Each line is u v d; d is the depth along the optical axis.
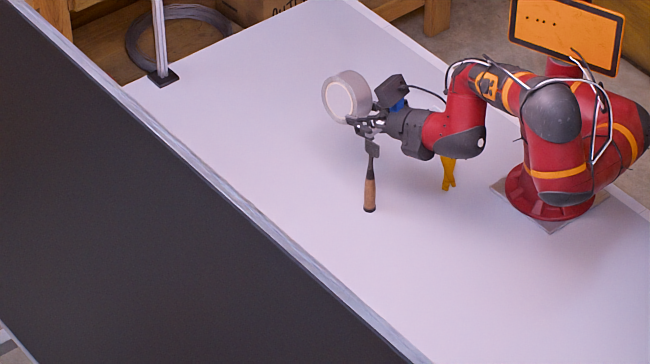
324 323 2.095
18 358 4.335
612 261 3.488
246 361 2.362
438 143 3.327
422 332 3.330
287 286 2.137
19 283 3.123
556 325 3.344
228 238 2.223
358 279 3.446
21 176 2.831
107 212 2.559
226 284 2.298
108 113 2.379
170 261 2.432
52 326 3.068
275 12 5.047
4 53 2.634
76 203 2.659
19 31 2.534
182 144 2.265
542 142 2.915
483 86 3.113
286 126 3.832
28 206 2.871
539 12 3.322
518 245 3.526
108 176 2.489
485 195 3.649
